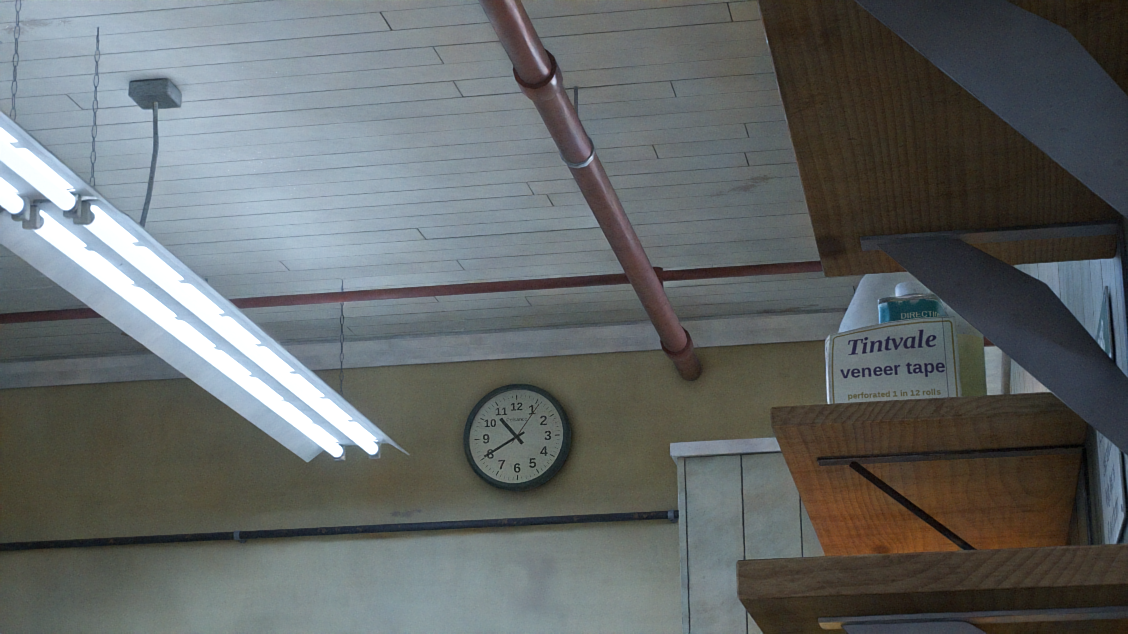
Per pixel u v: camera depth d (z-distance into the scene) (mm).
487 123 5796
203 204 6384
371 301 7348
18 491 7917
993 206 1482
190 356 6022
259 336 5911
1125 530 1678
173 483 7826
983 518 2383
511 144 5951
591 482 7573
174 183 6208
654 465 7550
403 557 7618
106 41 5249
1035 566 1061
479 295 7300
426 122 5782
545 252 6864
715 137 5923
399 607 7577
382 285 7174
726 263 7007
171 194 6298
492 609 7521
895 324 2033
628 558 7486
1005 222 1515
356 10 5096
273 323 7580
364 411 7773
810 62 1238
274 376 6150
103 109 5664
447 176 6186
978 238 1538
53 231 4940
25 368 7983
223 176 6162
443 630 7531
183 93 5569
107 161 6031
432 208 6446
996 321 1520
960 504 2307
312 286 7173
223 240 6704
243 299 7019
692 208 6482
